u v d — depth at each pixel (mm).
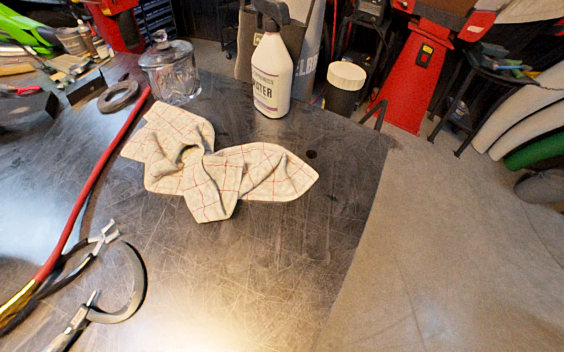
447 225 1271
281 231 339
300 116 502
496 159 1642
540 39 1122
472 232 1224
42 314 230
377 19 1231
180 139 384
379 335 903
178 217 346
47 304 237
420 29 1202
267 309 271
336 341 903
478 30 960
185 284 285
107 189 371
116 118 497
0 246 285
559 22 1022
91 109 529
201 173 334
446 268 1091
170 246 316
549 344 850
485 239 1180
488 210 1328
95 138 454
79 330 222
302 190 379
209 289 283
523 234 1194
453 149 1722
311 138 460
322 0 481
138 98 547
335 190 385
